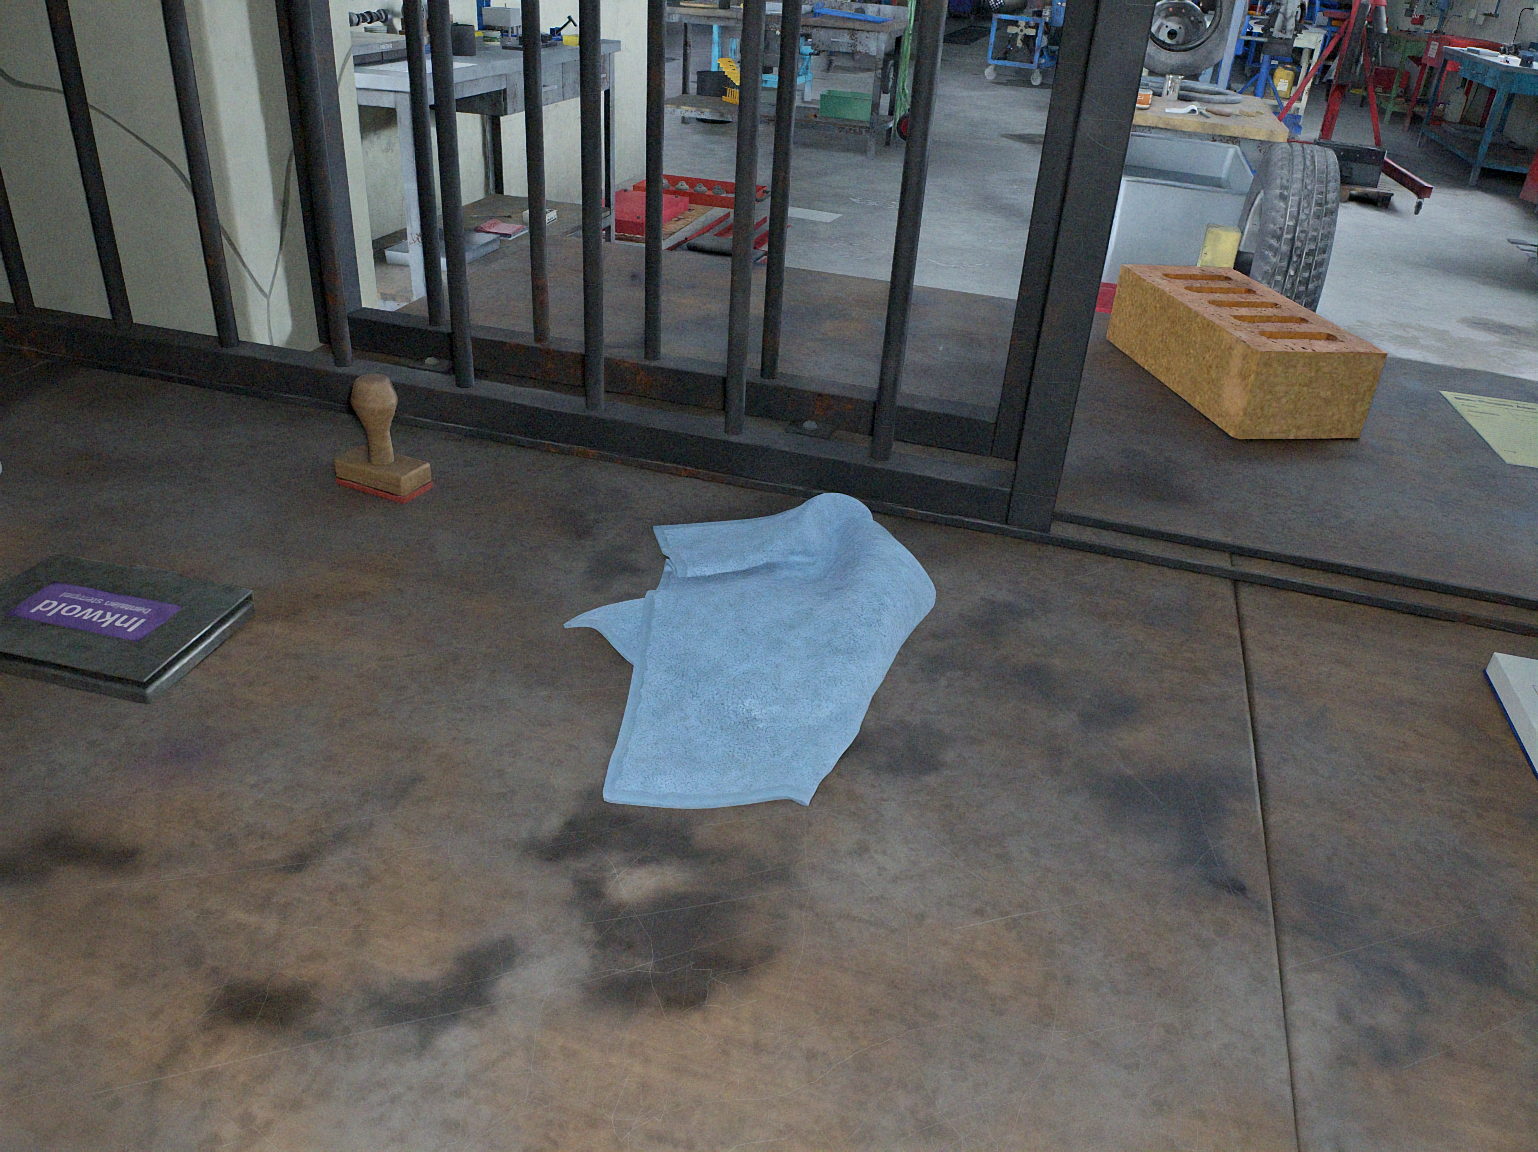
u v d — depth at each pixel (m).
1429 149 9.756
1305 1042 0.346
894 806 0.432
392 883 0.381
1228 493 0.701
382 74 3.126
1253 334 0.777
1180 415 0.813
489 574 0.561
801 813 0.425
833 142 7.643
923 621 0.548
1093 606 0.571
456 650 0.503
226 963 0.347
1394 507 0.700
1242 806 0.443
